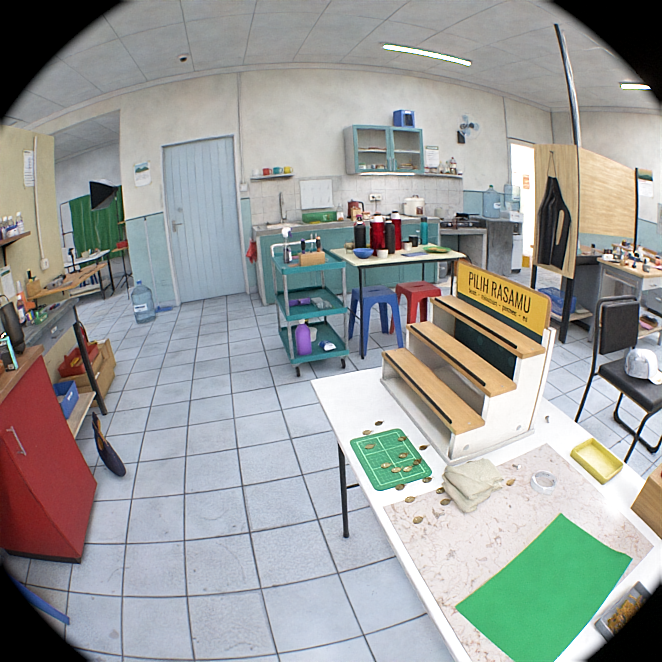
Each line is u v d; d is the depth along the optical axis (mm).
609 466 635
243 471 1747
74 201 5542
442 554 533
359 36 2745
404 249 2822
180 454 1855
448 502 640
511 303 800
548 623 351
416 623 954
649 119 2762
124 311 4410
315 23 2386
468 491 630
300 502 1554
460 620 405
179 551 1255
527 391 732
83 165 5545
